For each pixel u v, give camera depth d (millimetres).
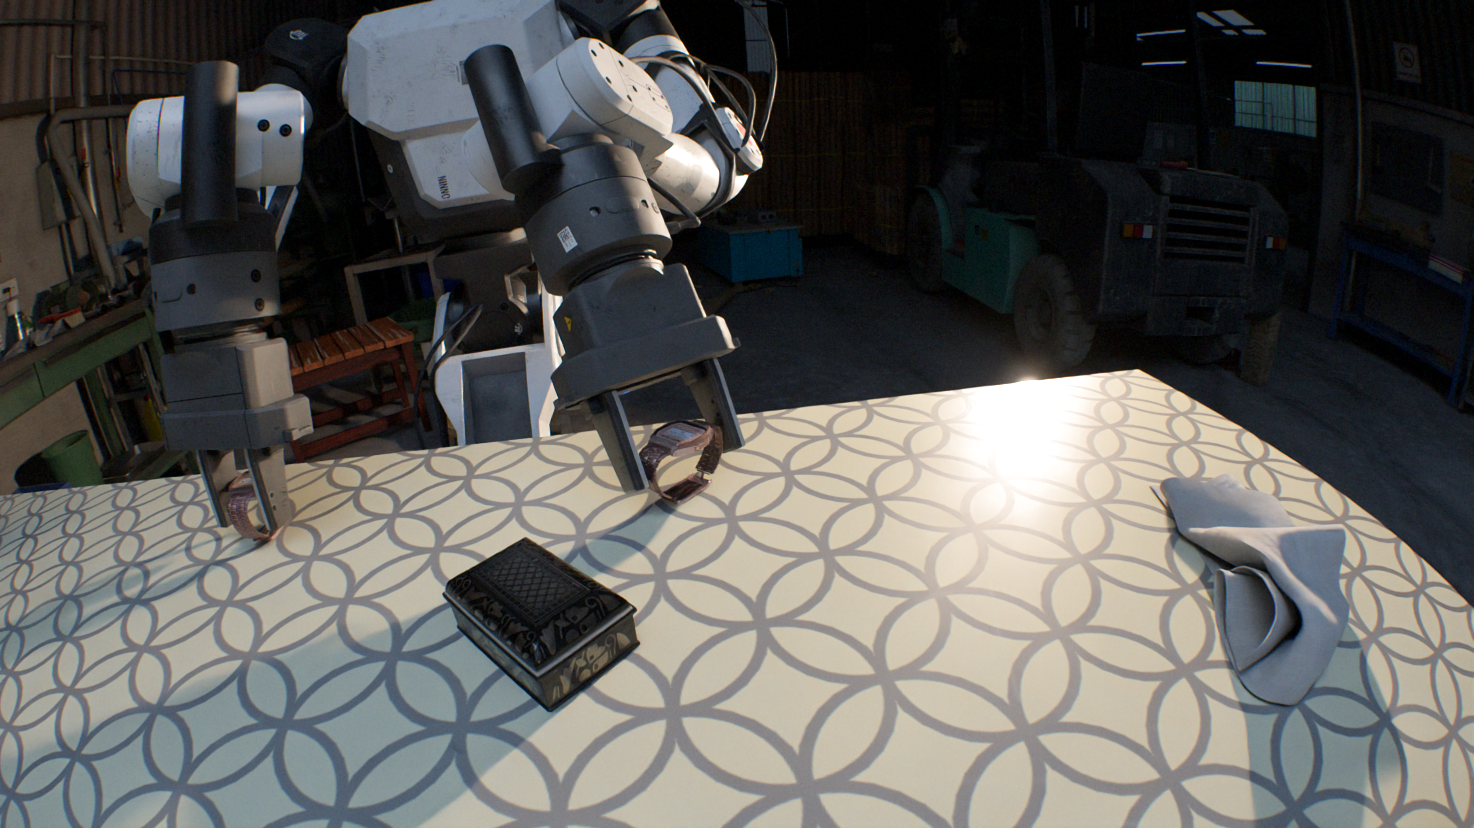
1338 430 1747
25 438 1530
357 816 180
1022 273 2613
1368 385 2098
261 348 317
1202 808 144
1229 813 137
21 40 1125
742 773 201
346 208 3829
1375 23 1721
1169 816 147
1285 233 1840
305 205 3831
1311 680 161
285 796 183
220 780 183
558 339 774
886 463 402
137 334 1747
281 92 307
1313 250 3178
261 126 292
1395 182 2120
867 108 7302
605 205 342
